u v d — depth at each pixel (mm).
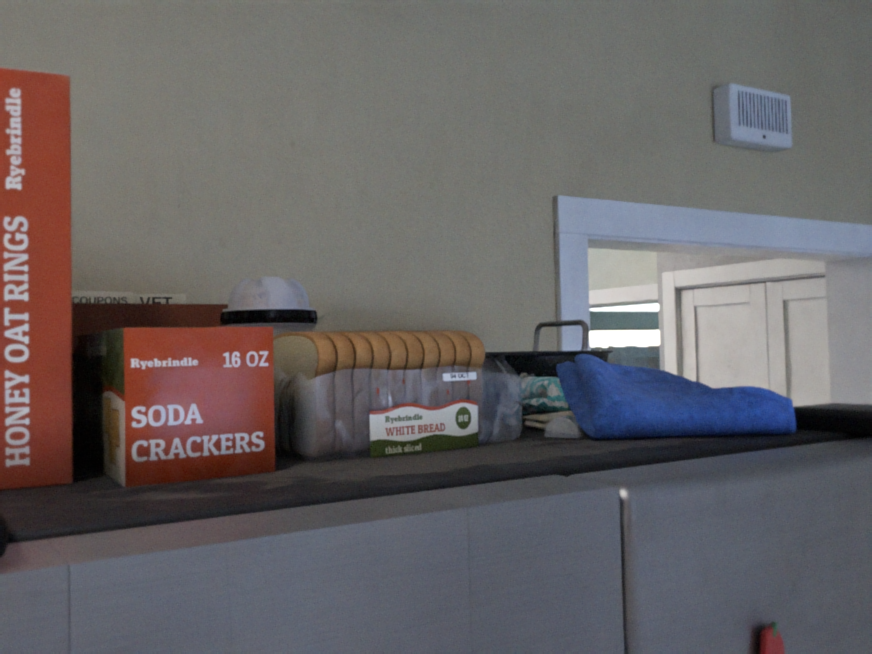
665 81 1750
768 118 1838
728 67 1855
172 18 1222
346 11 1370
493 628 513
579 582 550
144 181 1192
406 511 499
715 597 616
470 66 1494
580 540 551
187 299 1217
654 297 3972
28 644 381
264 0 1297
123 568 403
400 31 1422
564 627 542
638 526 579
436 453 748
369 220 1377
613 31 1679
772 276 2712
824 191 2019
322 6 1348
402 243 1407
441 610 494
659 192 1728
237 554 432
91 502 539
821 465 689
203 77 1242
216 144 1249
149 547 421
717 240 1792
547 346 1560
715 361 2936
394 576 479
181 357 618
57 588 388
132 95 1188
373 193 1382
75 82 1150
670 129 1752
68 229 622
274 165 1295
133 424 600
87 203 1152
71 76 1147
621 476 612
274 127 1297
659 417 806
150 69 1203
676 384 890
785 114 1870
